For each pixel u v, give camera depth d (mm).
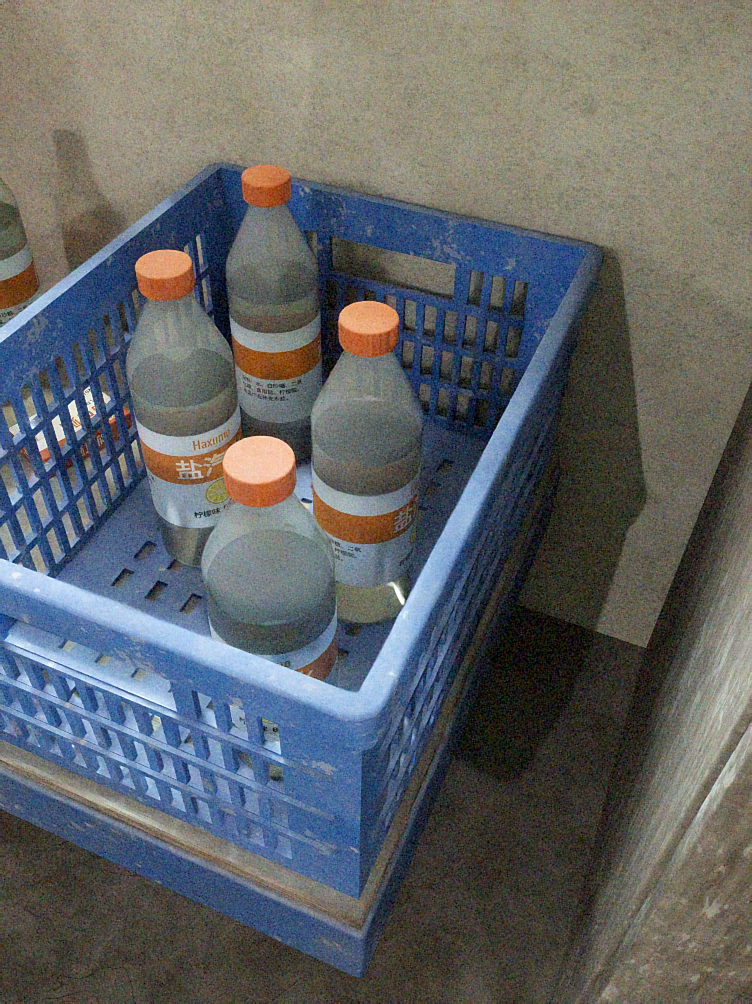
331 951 539
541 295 664
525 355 704
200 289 730
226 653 383
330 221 695
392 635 391
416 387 770
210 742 570
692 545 733
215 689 392
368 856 494
